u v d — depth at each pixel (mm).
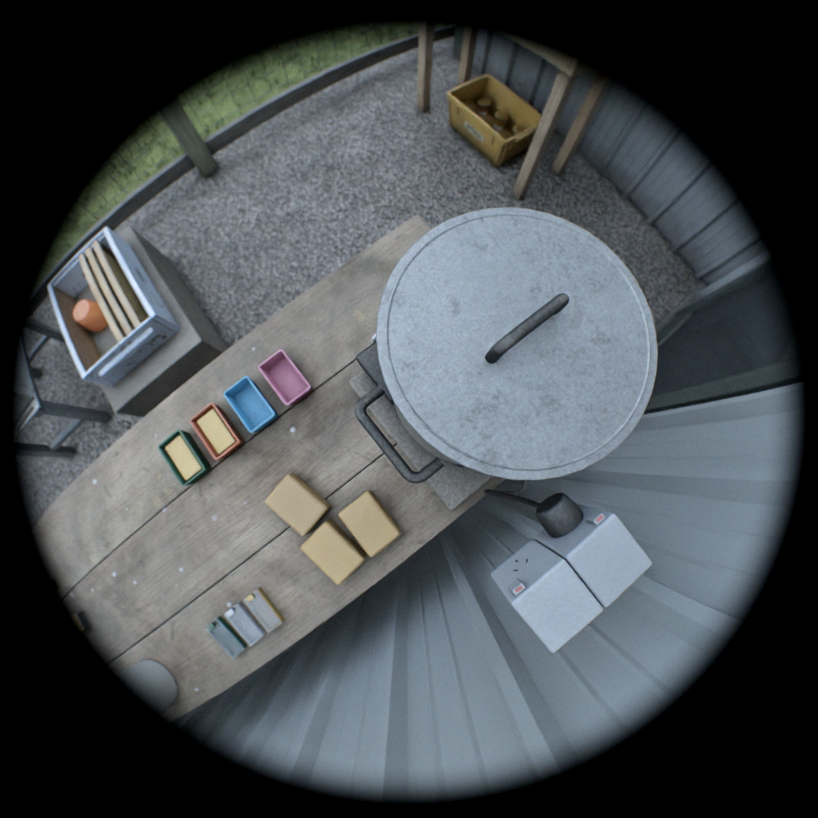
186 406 676
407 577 1060
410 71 1735
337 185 1624
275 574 636
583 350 318
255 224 1596
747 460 415
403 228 727
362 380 622
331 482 658
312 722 550
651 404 848
